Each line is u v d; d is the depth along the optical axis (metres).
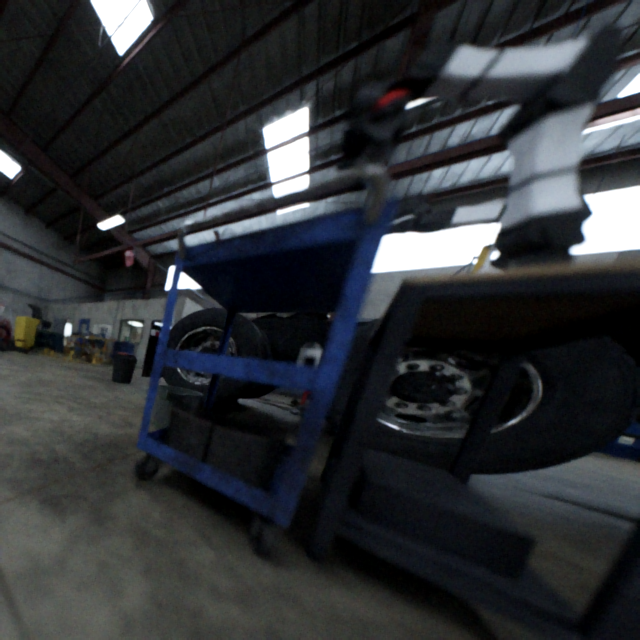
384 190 0.415
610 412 0.968
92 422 1.480
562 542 0.938
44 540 0.546
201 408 0.953
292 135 6.458
